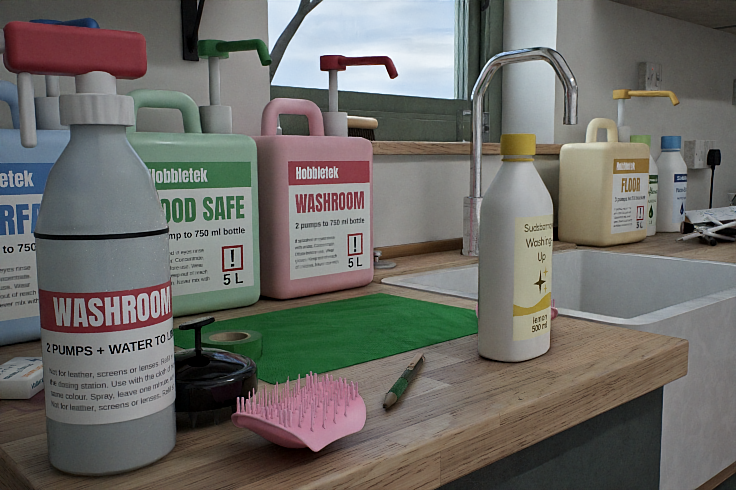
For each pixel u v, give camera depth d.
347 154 1.028
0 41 0.411
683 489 0.952
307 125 1.392
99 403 0.431
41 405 0.570
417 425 0.521
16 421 0.536
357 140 1.046
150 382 0.446
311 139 0.987
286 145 0.954
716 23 2.115
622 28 1.852
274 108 1.000
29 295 0.753
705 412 0.975
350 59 1.041
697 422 0.961
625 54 1.873
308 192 0.984
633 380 0.688
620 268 1.450
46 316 0.433
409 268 1.213
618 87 1.864
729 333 1.004
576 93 1.187
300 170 0.972
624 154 1.549
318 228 1.002
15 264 0.741
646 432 0.770
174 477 0.439
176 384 0.505
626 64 1.881
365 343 0.751
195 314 0.902
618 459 0.734
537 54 1.225
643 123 1.968
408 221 1.387
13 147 0.730
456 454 0.518
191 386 0.504
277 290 0.973
